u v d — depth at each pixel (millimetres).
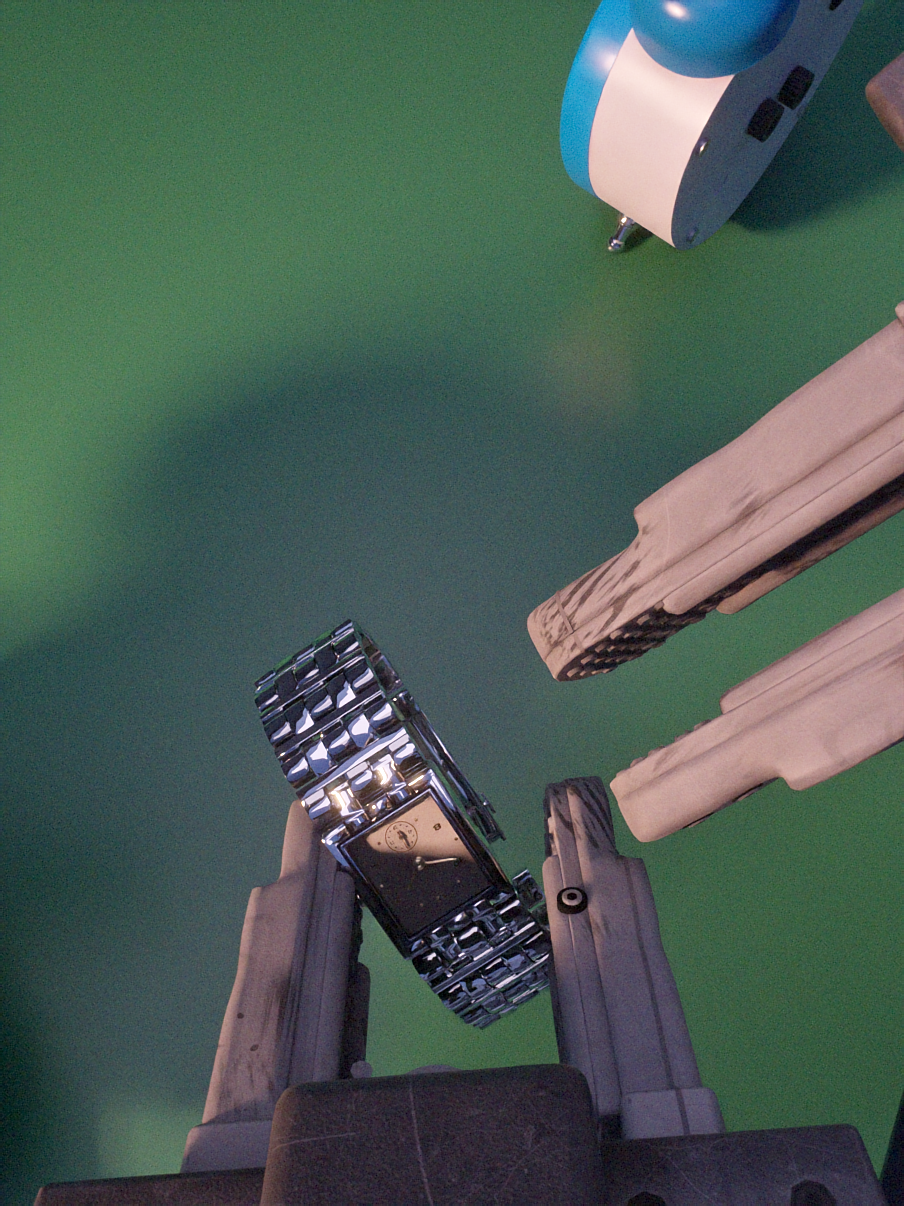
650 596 152
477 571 358
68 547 359
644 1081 135
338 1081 103
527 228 401
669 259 398
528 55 428
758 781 146
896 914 324
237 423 374
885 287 395
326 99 420
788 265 397
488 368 382
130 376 380
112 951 318
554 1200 91
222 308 389
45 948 319
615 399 379
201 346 384
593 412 377
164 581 356
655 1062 137
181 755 337
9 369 380
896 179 410
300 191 406
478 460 371
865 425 135
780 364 384
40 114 416
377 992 316
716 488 146
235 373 381
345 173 409
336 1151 96
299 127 415
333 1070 143
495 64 426
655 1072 136
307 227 401
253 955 159
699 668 348
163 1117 304
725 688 346
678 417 377
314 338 385
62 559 358
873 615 135
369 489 367
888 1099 308
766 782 157
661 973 150
